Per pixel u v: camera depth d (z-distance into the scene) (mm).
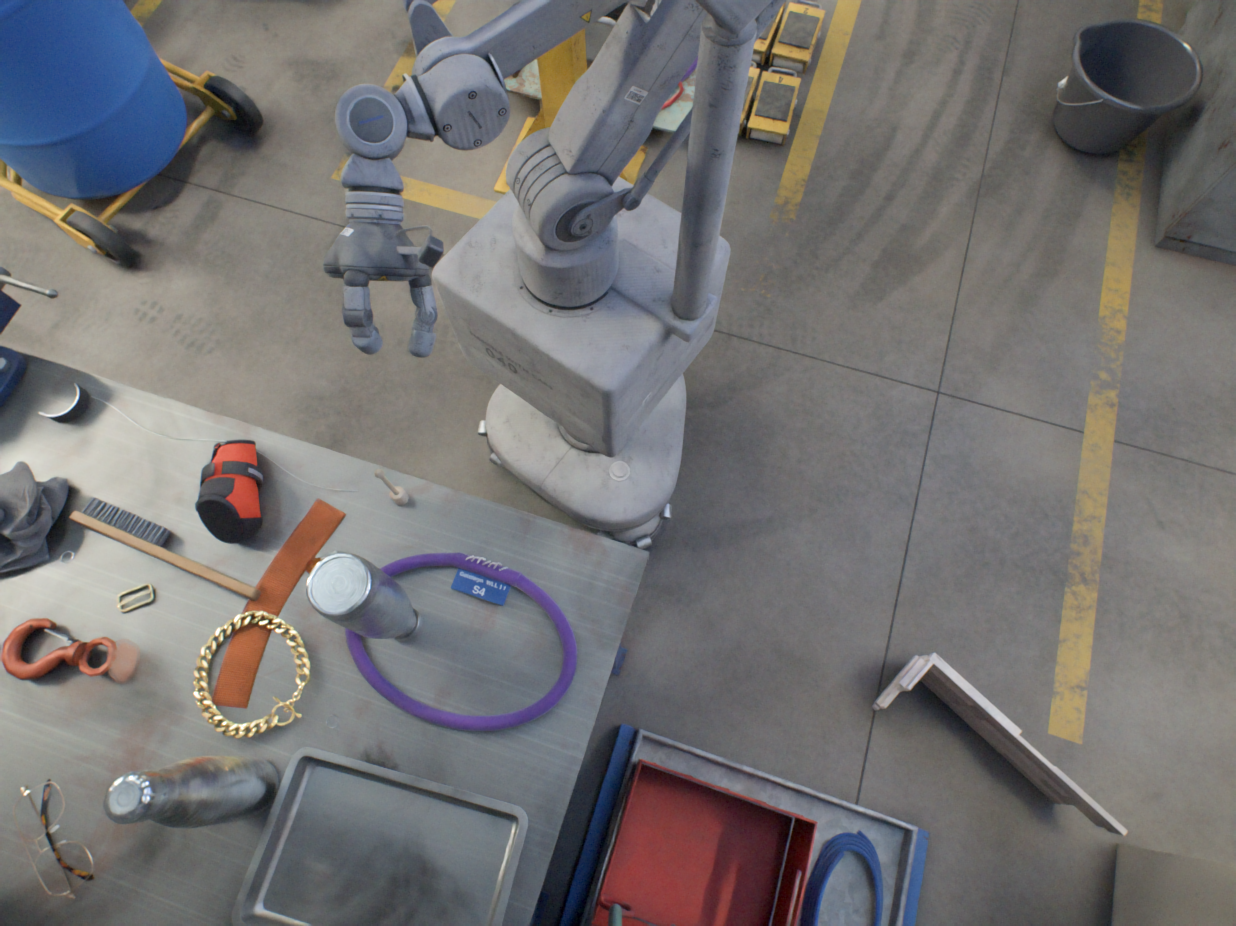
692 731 1778
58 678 1002
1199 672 1815
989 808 1714
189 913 903
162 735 974
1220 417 2051
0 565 1040
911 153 2386
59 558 1060
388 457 2036
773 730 1777
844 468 2010
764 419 2064
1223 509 1959
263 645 1013
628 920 1555
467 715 969
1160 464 2004
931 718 1783
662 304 1165
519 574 1026
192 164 2401
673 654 1842
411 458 2034
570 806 1724
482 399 2095
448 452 2039
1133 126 2221
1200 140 2155
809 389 2095
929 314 2176
